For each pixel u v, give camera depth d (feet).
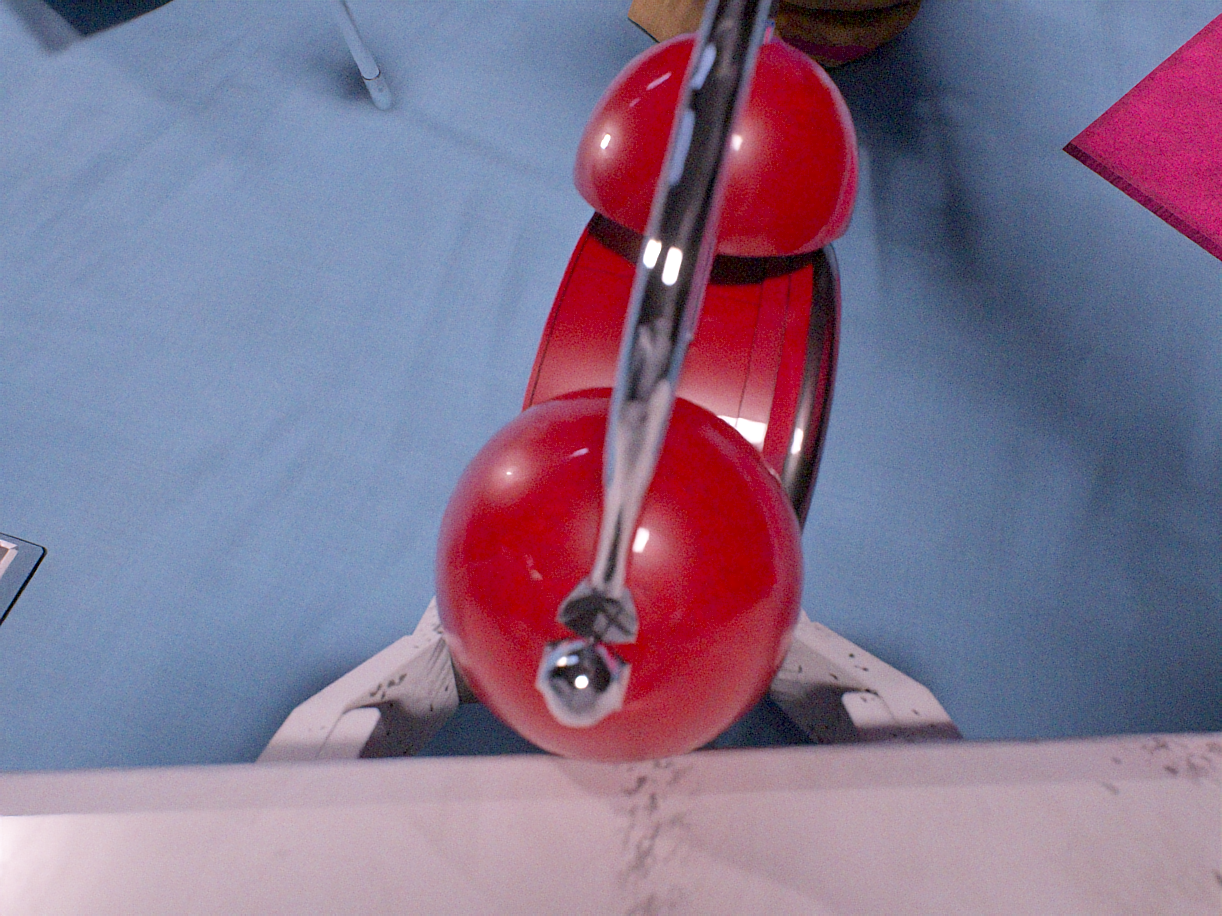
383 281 0.689
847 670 0.248
